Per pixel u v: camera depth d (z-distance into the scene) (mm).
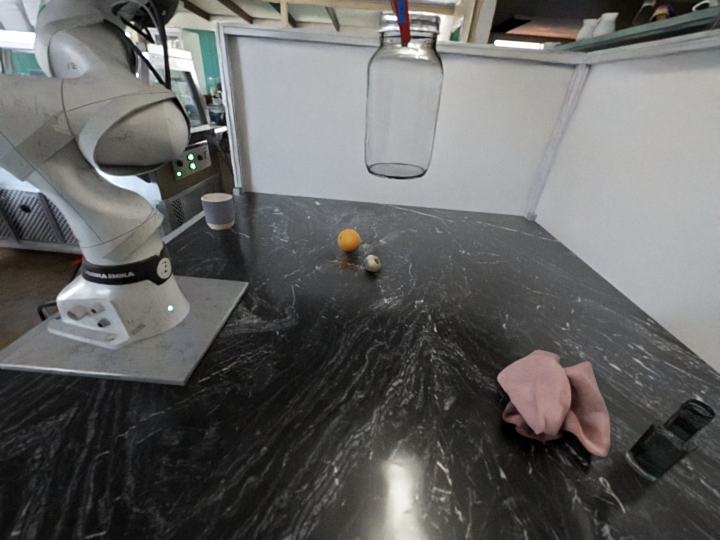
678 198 706
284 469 392
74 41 426
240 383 498
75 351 513
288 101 1165
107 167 451
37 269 2155
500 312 717
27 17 1668
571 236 1059
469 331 651
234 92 1158
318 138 1225
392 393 503
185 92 6568
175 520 339
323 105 1166
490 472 408
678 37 709
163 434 419
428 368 554
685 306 670
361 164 1267
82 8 459
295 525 343
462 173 1266
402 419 464
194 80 2081
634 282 800
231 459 398
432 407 486
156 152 448
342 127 1201
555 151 1179
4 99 361
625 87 885
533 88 1105
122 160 441
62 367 484
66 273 2140
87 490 357
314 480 384
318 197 1347
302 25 6034
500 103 1134
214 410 454
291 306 679
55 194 421
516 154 1219
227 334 591
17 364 483
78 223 449
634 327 705
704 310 633
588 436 439
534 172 1250
